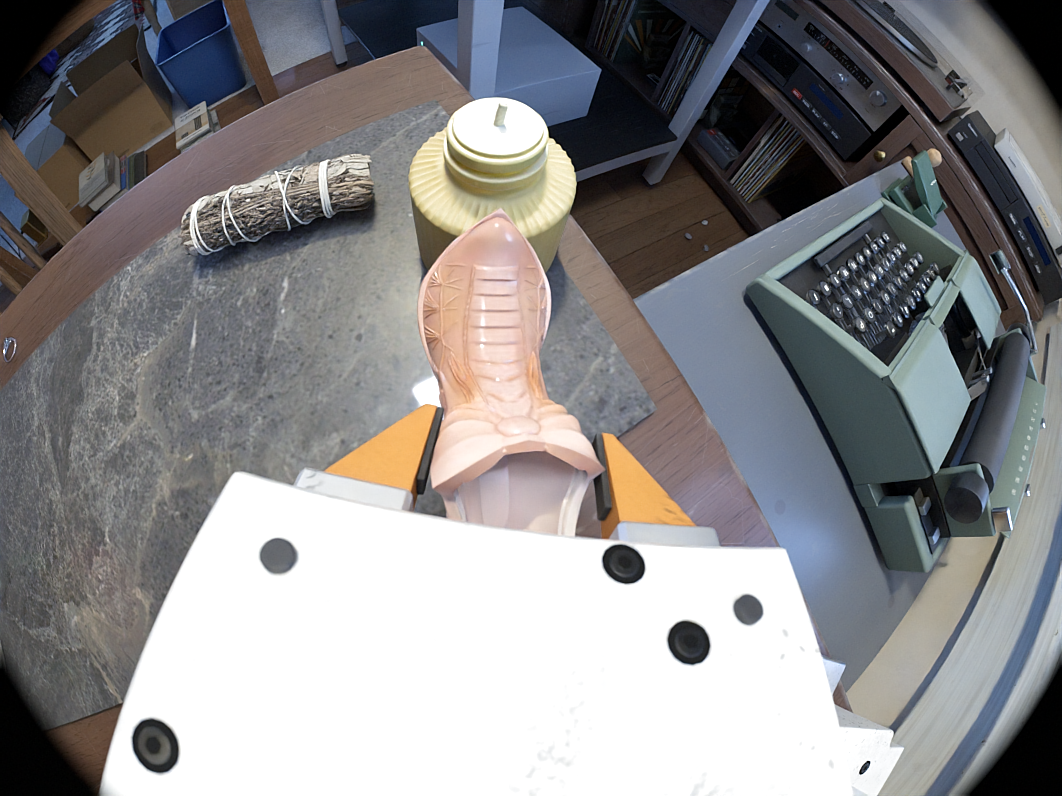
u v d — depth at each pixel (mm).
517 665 51
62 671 116
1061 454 230
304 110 240
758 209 1117
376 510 67
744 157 1010
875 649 279
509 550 66
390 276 213
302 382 194
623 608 61
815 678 52
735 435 309
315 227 214
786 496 303
